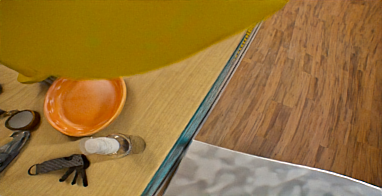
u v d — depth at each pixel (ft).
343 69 4.553
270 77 4.254
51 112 0.747
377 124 3.882
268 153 3.560
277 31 4.959
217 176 0.819
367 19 5.513
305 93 4.136
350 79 4.419
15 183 0.674
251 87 4.125
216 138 3.662
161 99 0.859
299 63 4.493
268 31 4.921
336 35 5.156
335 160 3.485
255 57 4.466
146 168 0.735
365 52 4.889
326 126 3.817
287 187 0.793
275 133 3.731
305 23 5.295
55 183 0.675
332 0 5.935
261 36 4.800
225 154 0.864
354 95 4.206
